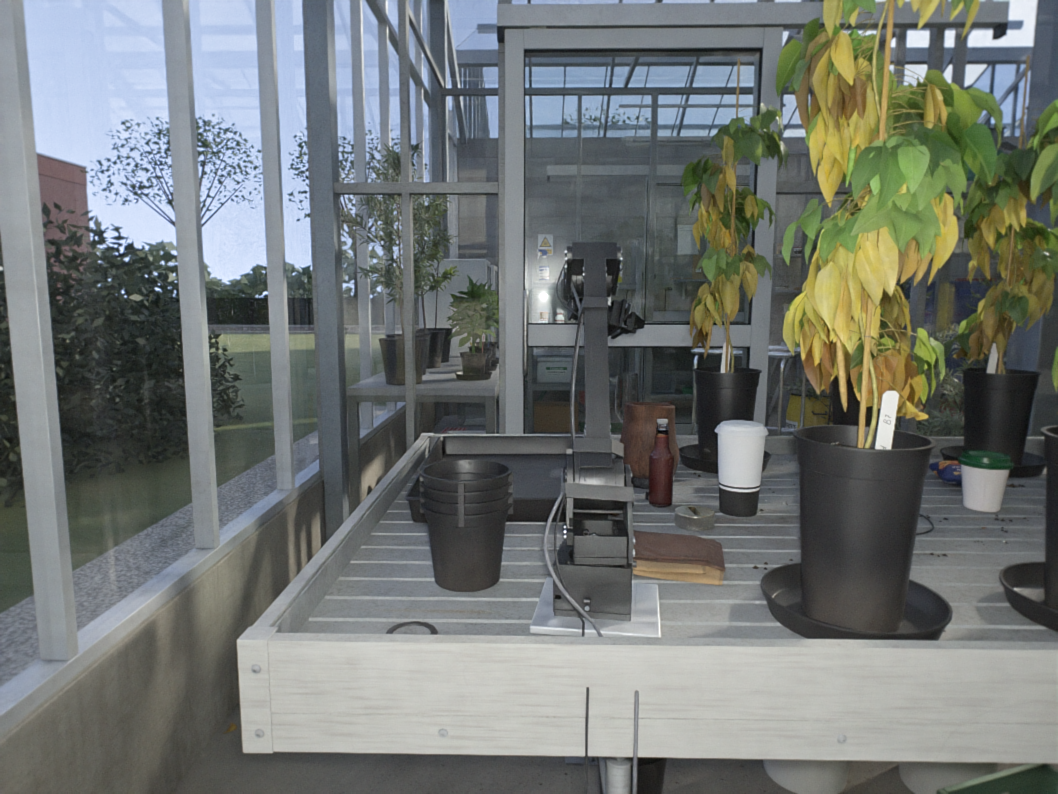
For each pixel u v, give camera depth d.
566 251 1.092
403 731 0.757
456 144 7.258
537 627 0.857
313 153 2.654
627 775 0.930
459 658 0.744
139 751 1.540
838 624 0.859
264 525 2.241
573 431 1.006
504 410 2.780
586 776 0.742
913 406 0.888
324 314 2.731
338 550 1.033
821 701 0.742
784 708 0.744
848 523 0.832
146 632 1.565
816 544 0.867
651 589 0.967
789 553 1.133
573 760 1.792
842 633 0.812
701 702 0.745
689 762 1.792
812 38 0.858
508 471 0.994
